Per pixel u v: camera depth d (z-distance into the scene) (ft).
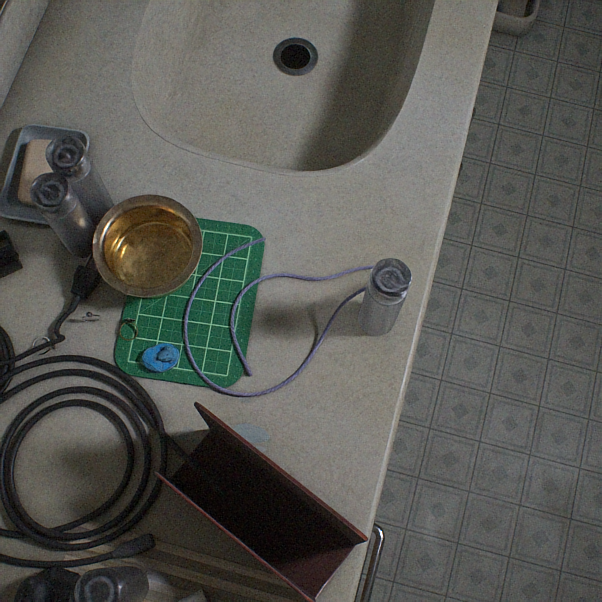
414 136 2.967
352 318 2.758
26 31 3.022
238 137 3.468
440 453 5.154
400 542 4.990
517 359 5.337
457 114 2.994
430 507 5.053
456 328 5.402
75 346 2.731
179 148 2.954
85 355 2.722
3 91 2.976
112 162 2.938
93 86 3.035
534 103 5.917
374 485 2.591
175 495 2.583
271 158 3.422
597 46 6.067
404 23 3.592
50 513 2.566
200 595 2.431
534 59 6.031
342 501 2.576
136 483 2.594
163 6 3.244
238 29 3.640
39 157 2.851
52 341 2.681
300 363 2.712
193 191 2.902
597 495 5.069
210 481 2.561
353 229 2.856
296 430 2.645
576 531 5.003
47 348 2.729
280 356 2.719
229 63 3.586
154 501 2.577
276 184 2.909
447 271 5.524
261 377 2.698
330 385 2.689
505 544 4.983
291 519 2.543
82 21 3.123
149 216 2.806
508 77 5.984
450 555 4.965
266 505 2.557
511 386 5.283
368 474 2.601
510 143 5.817
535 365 5.324
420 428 5.203
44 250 2.836
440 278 5.509
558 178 5.733
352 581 2.503
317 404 2.670
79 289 2.742
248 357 2.719
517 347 5.362
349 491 2.585
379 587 4.910
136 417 2.638
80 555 2.522
